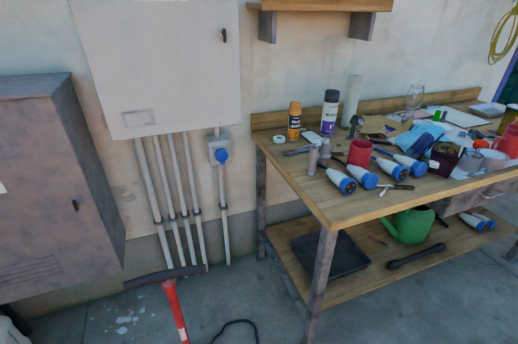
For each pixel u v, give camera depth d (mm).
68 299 1414
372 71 1400
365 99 1476
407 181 951
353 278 1349
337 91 1171
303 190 897
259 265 1694
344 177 874
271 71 1200
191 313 1424
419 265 1421
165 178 1227
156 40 807
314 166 947
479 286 1587
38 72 901
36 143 783
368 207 827
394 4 1254
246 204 1542
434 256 1473
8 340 1125
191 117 965
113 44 772
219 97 966
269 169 1476
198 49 861
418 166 944
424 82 1575
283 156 1089
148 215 1340
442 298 1519
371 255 1474
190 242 1474
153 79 857
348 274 1357
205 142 1256
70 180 871
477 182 966
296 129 1183
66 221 935
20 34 838
